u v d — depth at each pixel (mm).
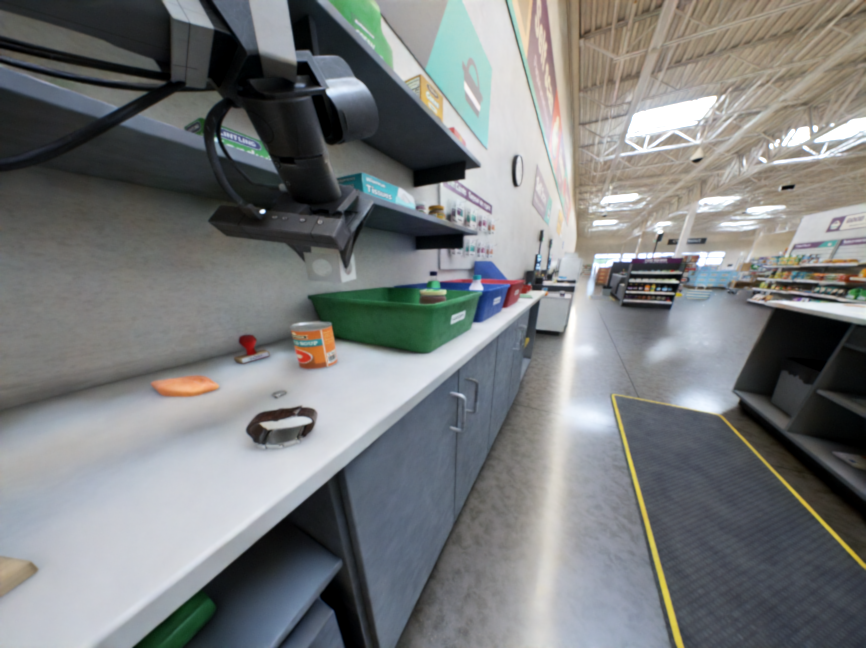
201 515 209
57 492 230
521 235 3193
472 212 1538
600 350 2803
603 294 8115
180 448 285
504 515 946
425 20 985
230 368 509
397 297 947
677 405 1695
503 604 697
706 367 2332
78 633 142
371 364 530
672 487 1056
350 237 301
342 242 258
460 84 1290
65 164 348
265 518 216
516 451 1273
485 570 775
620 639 632
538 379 2083
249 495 227
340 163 777
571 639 632
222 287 571
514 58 1909
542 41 2447
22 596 158
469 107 1415
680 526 898
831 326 1418
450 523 778
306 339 474
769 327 1531
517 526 906
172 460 268
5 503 219
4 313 356
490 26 1481
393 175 989
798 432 1253
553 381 2047
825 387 1160
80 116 236
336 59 233
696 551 819
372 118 265
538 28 2261
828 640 624
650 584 741
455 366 551
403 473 446
